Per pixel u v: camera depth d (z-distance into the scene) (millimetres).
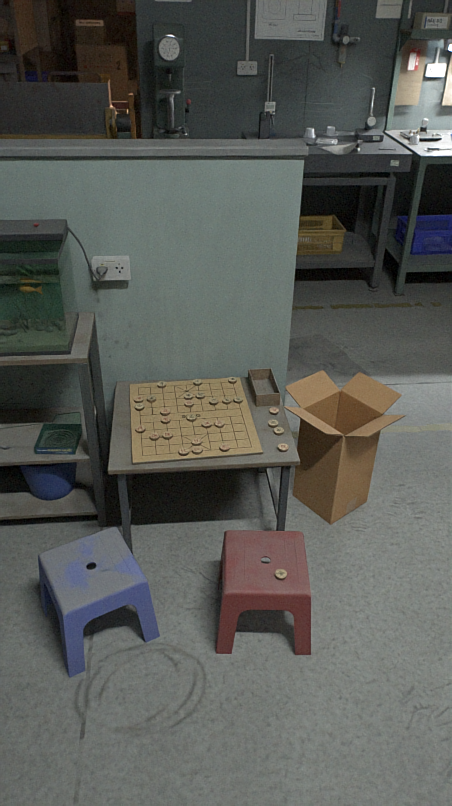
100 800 1510
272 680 1778
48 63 7045
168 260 2062
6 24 6728
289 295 2176
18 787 1530
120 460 1900
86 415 1984
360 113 4060
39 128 3818
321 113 4036
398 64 3868
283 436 2017
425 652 1863
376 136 3766
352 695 1746
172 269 2080
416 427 2807
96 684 1757
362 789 1543
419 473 2545
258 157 1909
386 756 1610
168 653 1843
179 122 3763
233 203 1979
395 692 1756
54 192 1906
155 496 2399
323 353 3349
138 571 1776
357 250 4073
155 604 1986
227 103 3947
